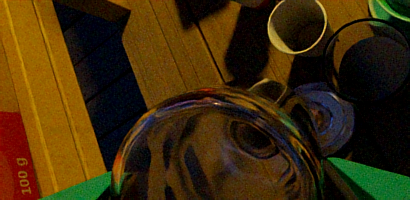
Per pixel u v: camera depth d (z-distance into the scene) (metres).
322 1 0.465
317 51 0.417
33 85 0.219
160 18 0.583
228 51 0.520
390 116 0.416
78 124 0.232
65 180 0.204
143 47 0.593
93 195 0.078
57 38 0.256
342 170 0.084
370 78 0.345
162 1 0.584
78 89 0.248
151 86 0.579
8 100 0.259
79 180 0.212
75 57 1.803
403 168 0.406
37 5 0.257
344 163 0.090
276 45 0.409
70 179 0.207
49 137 0.210
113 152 1.630
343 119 0.426
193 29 0.552
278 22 0.428
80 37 1.800
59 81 0.238
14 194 0.221
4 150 0.228
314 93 0.445
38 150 0.206
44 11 0.259
